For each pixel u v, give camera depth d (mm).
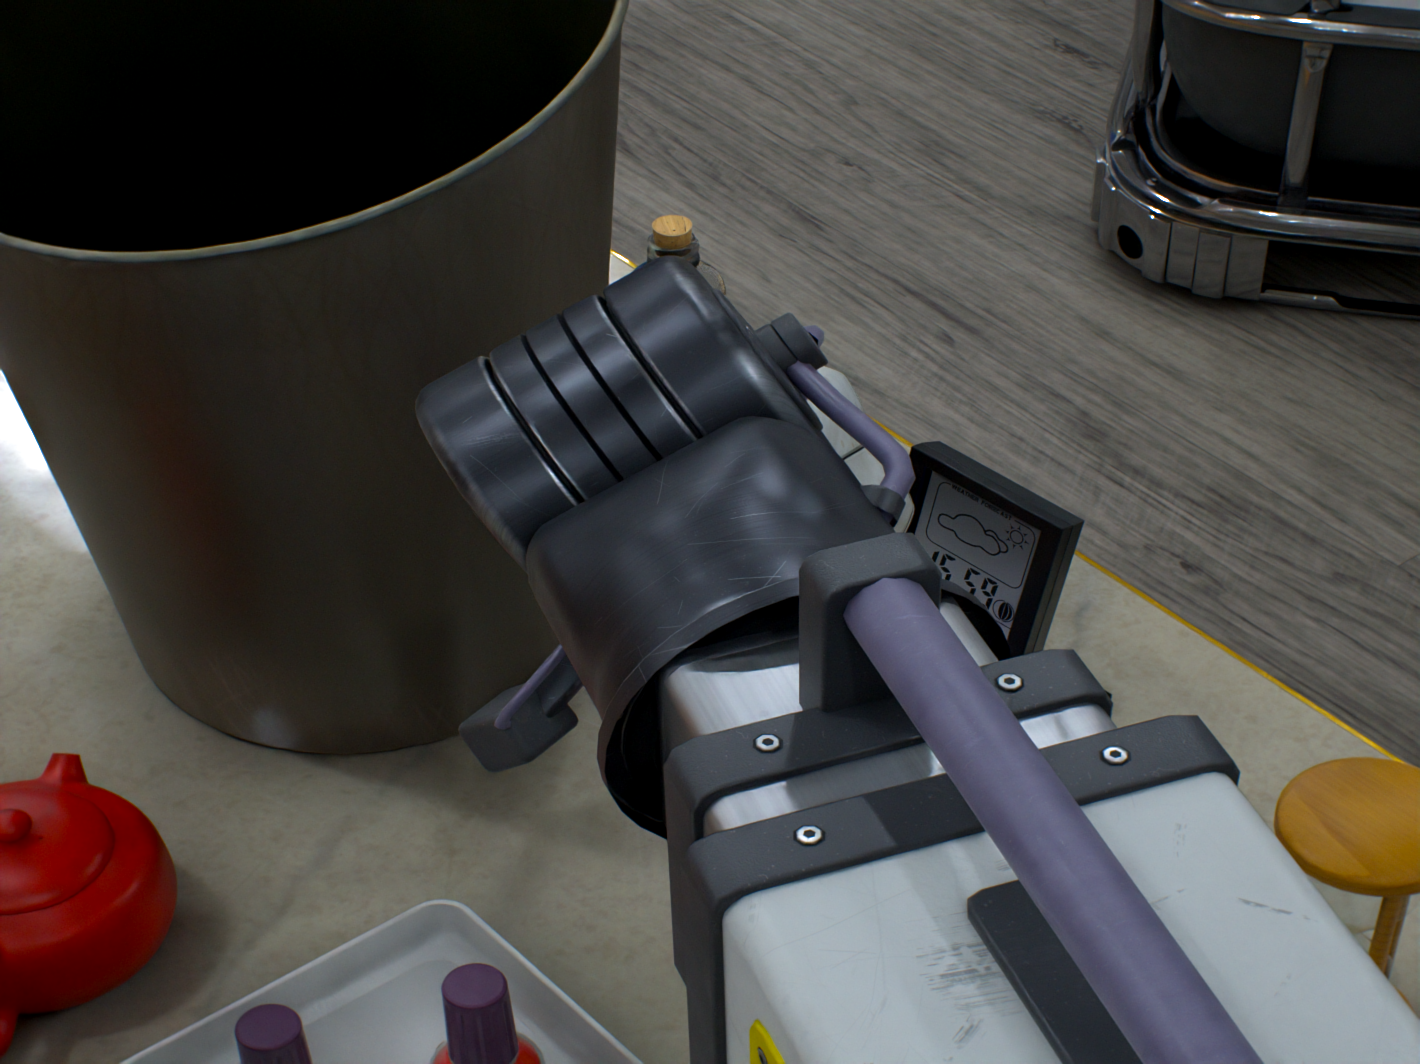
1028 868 459
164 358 854
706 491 585
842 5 2874
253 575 952
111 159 1021
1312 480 2297
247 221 1078
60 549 1144
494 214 870
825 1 2881
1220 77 2357
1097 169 2503
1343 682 2120
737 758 520
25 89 969
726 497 582
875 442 623
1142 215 2447
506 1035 885
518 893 999
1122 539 2247
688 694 548
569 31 1001
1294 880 488
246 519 925
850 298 2496
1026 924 477
